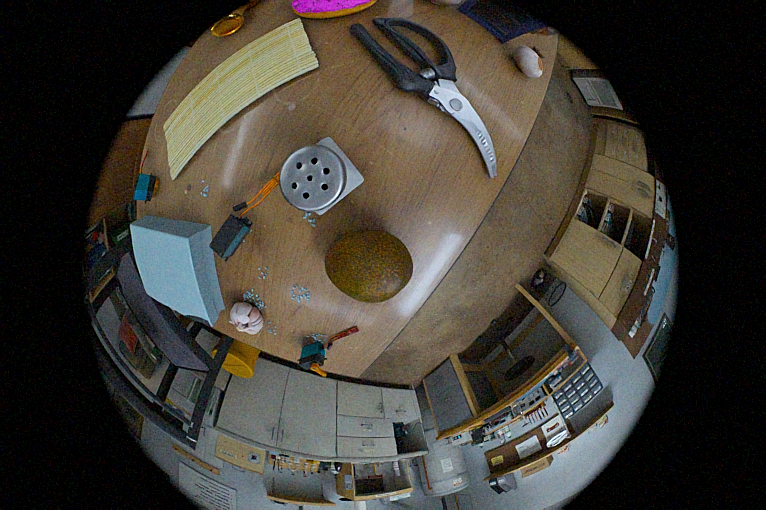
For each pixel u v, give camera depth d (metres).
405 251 0.166
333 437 1.028
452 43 0.083
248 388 1.001
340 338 0.291
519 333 1.605
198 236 0.147
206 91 0.066
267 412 0.937
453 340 1.558
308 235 0.199
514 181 0.869
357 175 0.119
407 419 1.501
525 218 1.006
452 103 0.125
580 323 0.962
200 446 0.474
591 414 0.397
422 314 1.320
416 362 1.669
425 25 0.066
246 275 0.214
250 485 0.471
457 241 0.224
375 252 0.148
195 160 0.120
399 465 1.117
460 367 1.557
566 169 0.798
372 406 1.450
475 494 0.739
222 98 0.084
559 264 0.992
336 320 0.269
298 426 0.977
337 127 0.144
